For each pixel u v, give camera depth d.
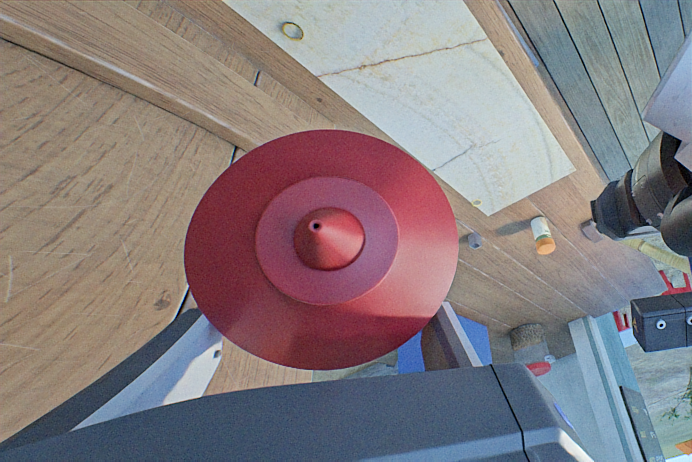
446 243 0.138
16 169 0.295
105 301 0.283
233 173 0.118
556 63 1.663
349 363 0.125
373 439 0.074
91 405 0.090
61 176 0.303
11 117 0.308
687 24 1.649
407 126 0.617
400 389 0.087
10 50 0.331
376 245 0.109
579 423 1.745
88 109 0.333
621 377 1.558
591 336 1.461
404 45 0.514
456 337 0.132
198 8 0.444
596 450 1.666
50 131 0.313
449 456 0.075
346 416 0.077
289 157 0.119
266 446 0.069
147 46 0.370
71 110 0.327
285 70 0.507
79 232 0.292
